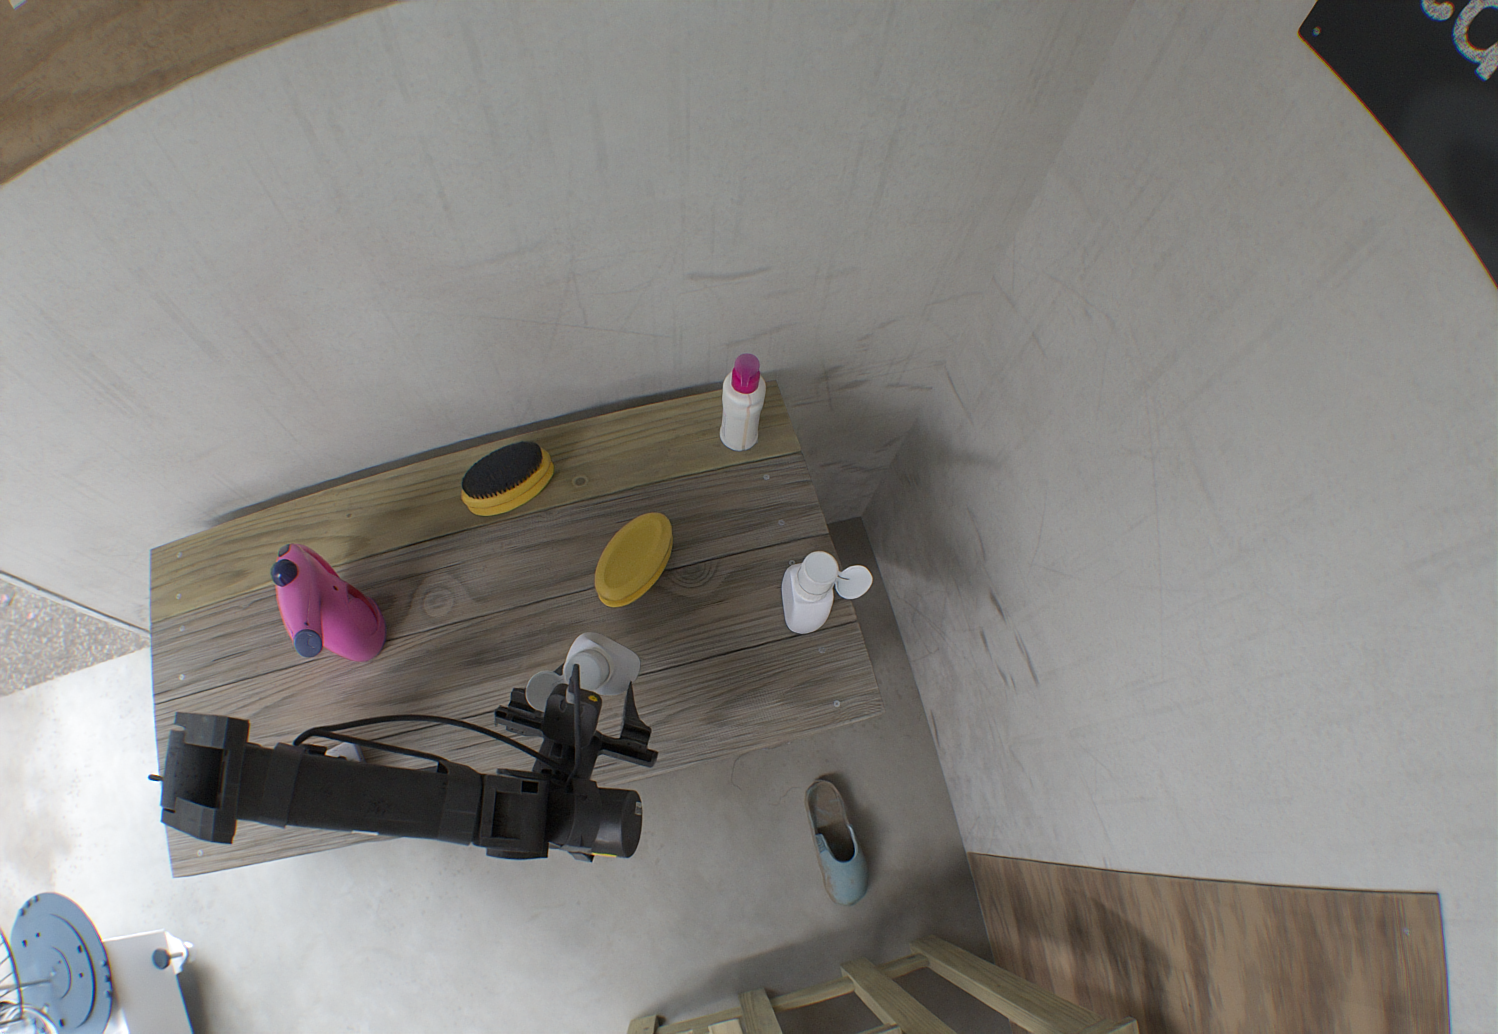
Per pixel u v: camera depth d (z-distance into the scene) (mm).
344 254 612
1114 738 927
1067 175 692
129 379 640
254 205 512
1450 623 386
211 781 433
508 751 836
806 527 919
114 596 1078
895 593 1707
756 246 778
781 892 1579
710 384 1054
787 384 1107
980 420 1092
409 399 879
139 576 1050
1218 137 467
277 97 420
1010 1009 1004
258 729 829
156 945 1358
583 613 882
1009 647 1194
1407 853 448
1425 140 270
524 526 908
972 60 549
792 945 1549
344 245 601
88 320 536
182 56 337
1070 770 1067
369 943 1511
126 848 1526
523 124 536
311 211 546
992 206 775
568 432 944
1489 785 357
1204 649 708
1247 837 676
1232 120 442
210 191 476
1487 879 355
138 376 643
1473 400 321
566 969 1519
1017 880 1331
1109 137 601
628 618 882
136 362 623
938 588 1444
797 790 1639
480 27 428
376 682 851
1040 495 981
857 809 1631
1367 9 252
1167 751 809
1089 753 1001
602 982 1514
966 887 1590
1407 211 318
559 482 925
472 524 907
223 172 464
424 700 848
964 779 1532
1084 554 908
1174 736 790
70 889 1482
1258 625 616
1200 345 595
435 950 1515
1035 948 1293
